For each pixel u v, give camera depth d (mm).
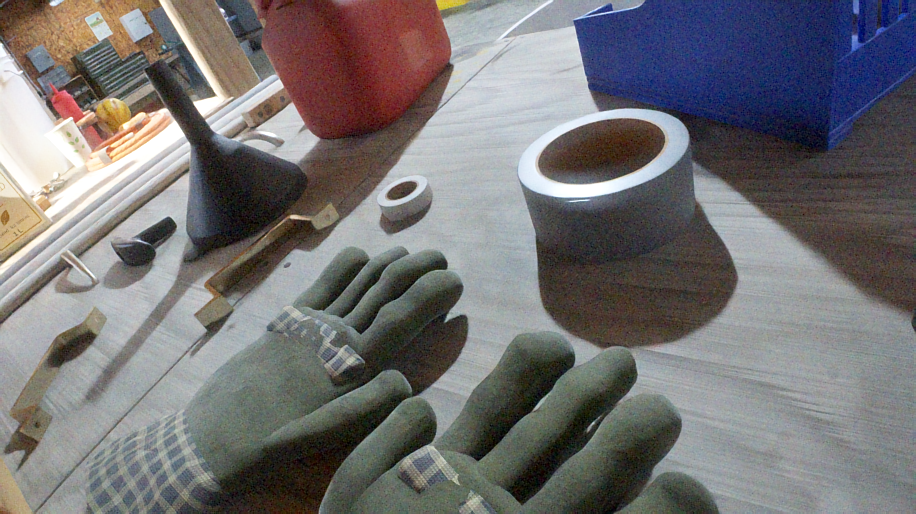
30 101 1178
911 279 218
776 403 201
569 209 280
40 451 352
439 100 615
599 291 285
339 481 220
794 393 201
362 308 298
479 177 433
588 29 440
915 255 226
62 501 302
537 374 222
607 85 463
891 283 220
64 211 910
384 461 225
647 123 314
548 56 604
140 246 529
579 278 298
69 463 329
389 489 209
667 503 161
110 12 7968
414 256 317
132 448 281
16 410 374
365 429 248
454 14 5677
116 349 427
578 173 358
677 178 275
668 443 177
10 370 477
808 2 260
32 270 640
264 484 261
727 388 214
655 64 395
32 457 349
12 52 6891
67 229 726
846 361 202
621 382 209
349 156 576
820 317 223
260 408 272
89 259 637
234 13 9228
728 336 234
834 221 261
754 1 289
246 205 497
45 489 316
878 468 167
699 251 281
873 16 268
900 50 298
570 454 218
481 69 654
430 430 235
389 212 420
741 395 210
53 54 7378
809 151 312
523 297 302
